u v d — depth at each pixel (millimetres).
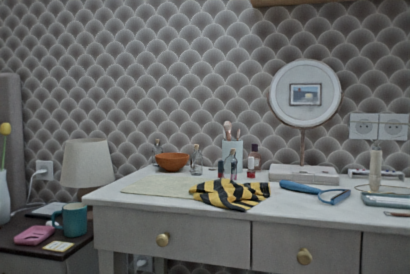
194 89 1235
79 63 1355
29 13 1396
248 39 1166
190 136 1257
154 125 1292
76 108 1379
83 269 1079
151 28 1258
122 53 1300
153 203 803
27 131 1456
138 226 836
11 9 1418
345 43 1084
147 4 1253
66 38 1360
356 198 838
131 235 844
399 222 675
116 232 855
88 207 1239
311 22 1106
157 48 1259
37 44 1400
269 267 756
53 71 1391
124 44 1294
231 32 1179
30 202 1488
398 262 682
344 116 1106
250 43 1165
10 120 1392
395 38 1045
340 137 1116
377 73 1068
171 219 810
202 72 1221
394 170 1081
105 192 894
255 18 1153
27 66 1424
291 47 1130
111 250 864
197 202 807
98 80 1339
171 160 1103
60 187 1437
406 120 1051
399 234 662
